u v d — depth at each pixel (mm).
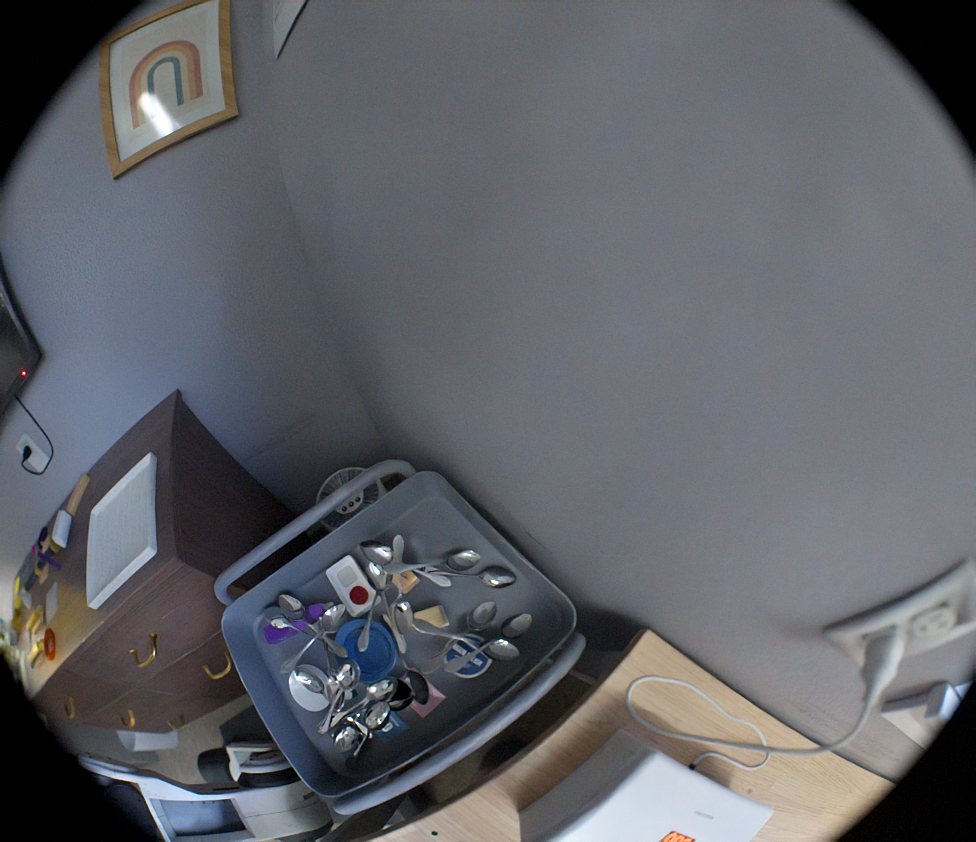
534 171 111
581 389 174
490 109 100
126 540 216
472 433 342
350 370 807
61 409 201
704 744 140
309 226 426
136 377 370
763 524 112
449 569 404
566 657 230
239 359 576
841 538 73
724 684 203
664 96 53
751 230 64
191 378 493
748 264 72
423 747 204
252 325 562
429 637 337
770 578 117
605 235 108
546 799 123
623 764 120
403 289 277
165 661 234
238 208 389
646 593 239
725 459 118
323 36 104
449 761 155
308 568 362
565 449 220
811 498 85
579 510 252
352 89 142
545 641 331
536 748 174
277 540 305
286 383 711
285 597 328
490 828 103
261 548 293
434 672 303
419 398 424
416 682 287
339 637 306
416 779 137
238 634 269
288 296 594
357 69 122
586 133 83
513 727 615
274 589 327
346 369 835
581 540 282
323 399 828
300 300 623
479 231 160
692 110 51
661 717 178
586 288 132
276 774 168
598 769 132
